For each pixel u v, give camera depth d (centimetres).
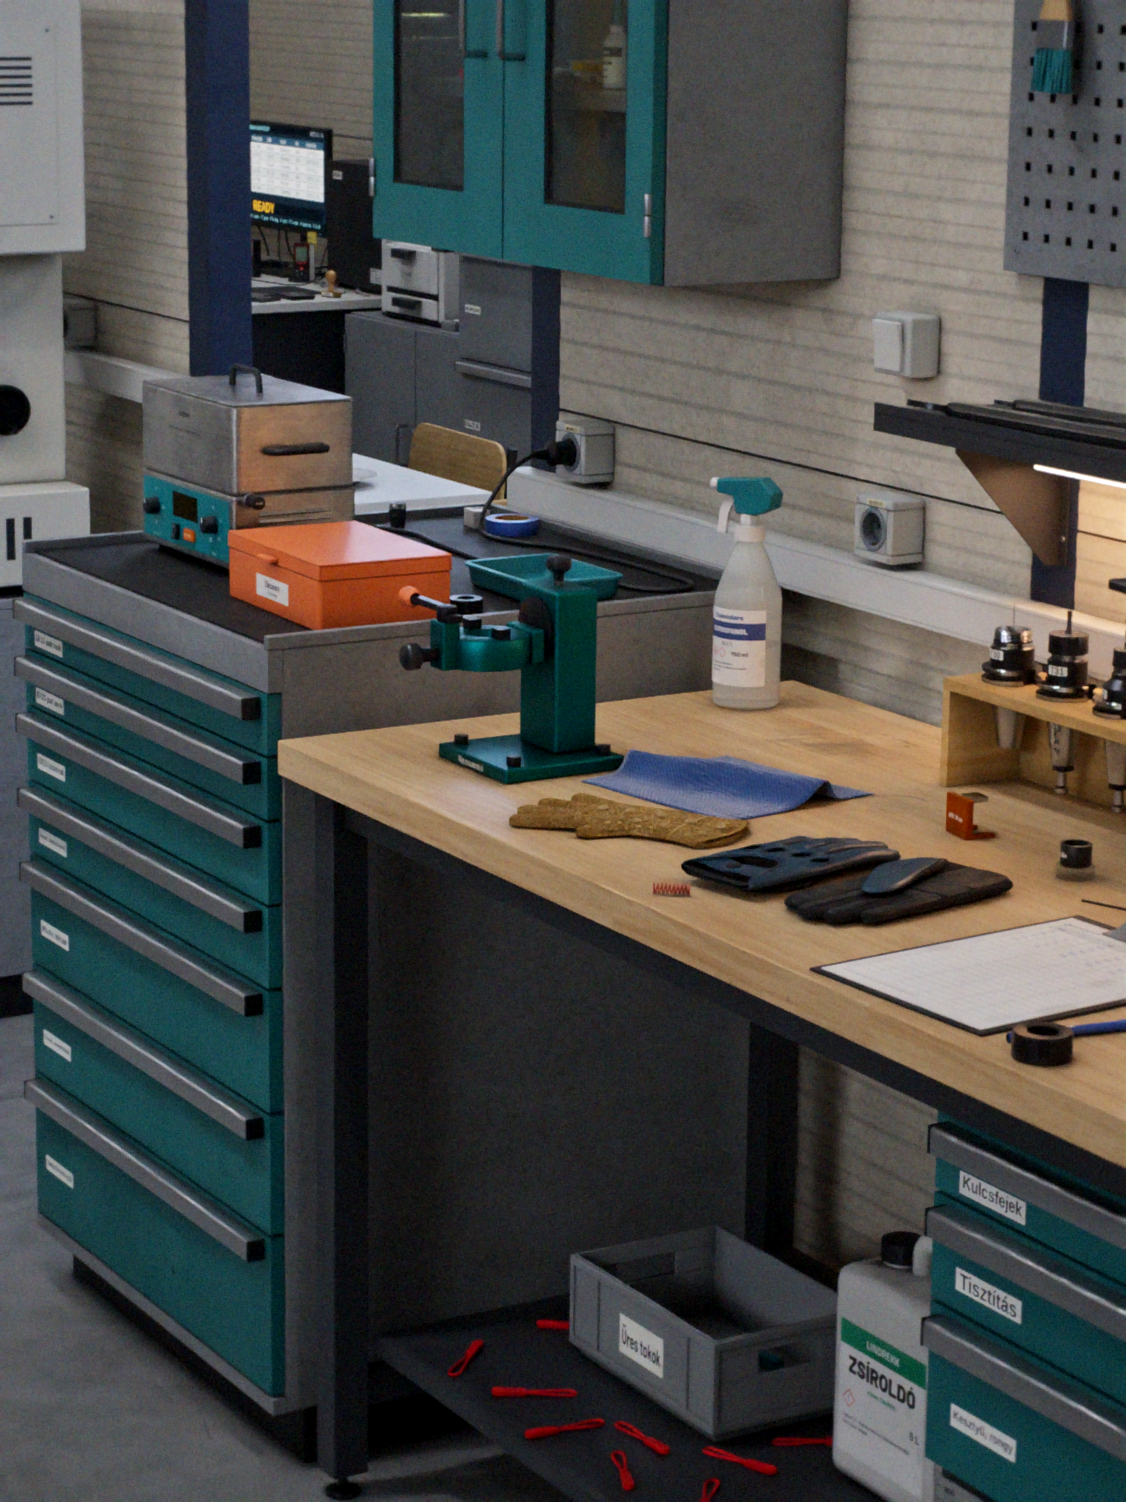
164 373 592.7
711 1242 411.3
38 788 459.9
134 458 613.7
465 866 369.8
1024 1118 283.3
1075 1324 289.7
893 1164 437.3
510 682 413.2
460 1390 393.8
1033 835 357.5
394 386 979.0
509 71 436.1
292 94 1139.1
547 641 380.2
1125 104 375.7
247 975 410.0
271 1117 408.9
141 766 430.0
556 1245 433.0
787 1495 368.5
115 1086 448.1
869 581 421.4
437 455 717.0
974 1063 288.4
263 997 406.8
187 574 439.7
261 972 406.6
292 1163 411.2
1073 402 391.2
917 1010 298.4
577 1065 429.2
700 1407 381.4
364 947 397.7
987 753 379.1
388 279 987.2
